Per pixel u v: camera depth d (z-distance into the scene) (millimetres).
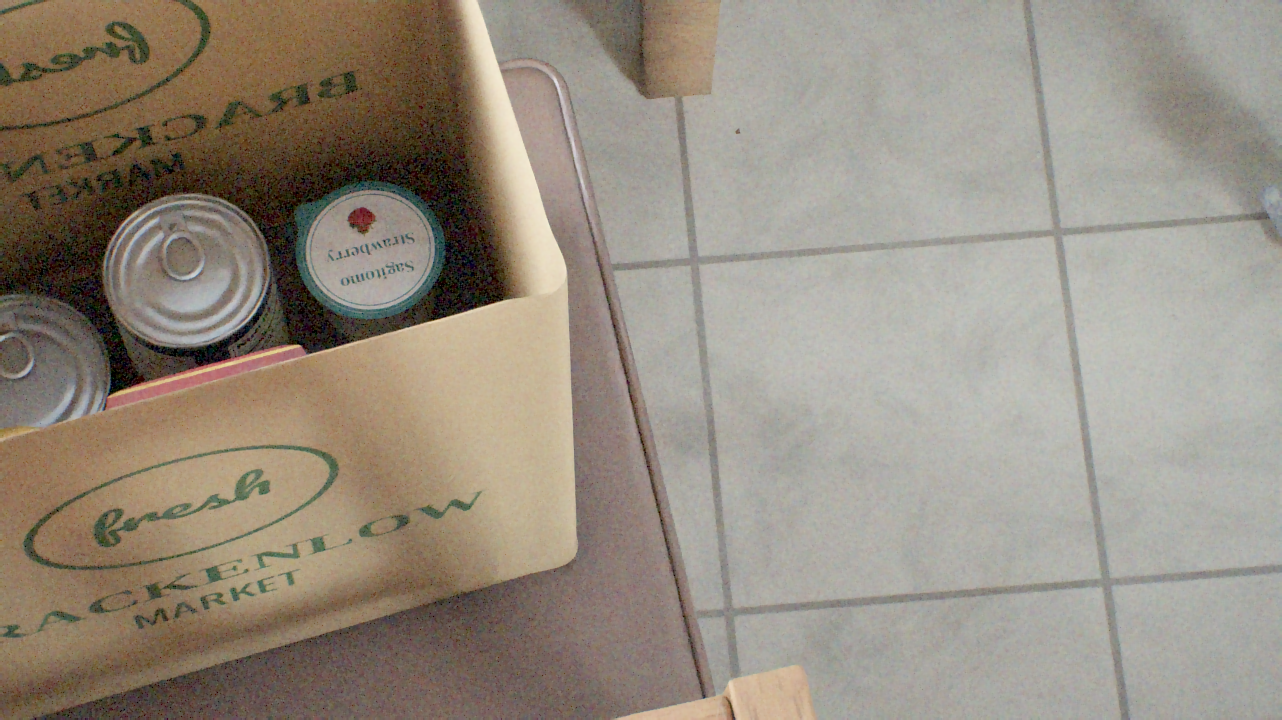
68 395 1630
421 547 1550
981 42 2245
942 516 2136
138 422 1305
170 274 1570
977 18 2251
